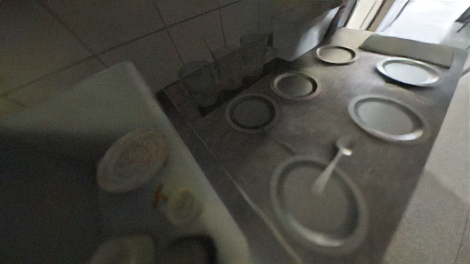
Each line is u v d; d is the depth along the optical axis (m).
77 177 0.294
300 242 0.208
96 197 0.300
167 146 0.348
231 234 0.083
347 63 0.490
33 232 0.182
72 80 0.285
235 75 0.398
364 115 0.341
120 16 0.273
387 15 1.540
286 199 0.254
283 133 0.346
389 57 0.477
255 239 0.225
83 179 0.302
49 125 0.268
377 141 0.296
